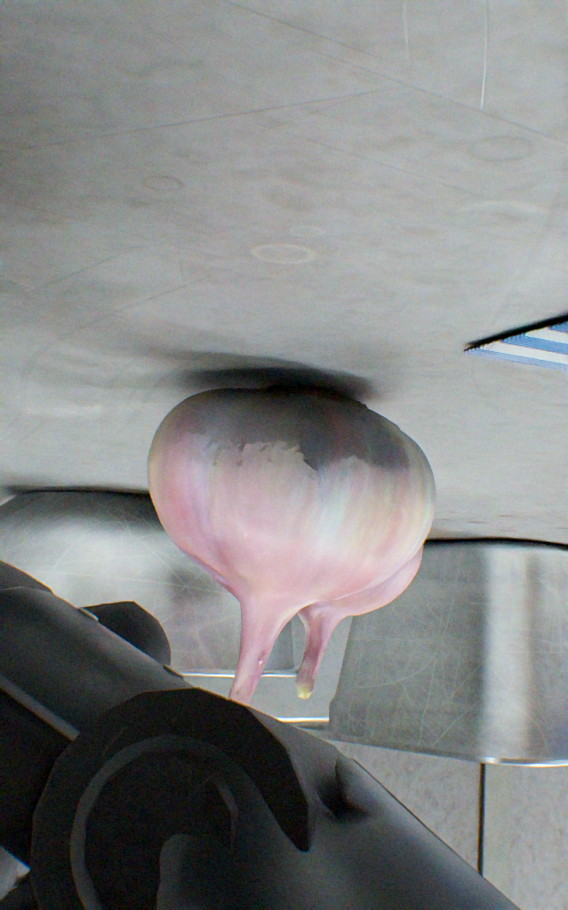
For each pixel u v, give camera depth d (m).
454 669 0.581
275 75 0.109
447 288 0.173
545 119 0.115
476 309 0.183
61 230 0.156
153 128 0.122
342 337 0.205
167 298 0.186
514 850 0.866
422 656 0.599
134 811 0.092
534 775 0.885
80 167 0.134
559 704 0.571
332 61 0.106
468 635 0.580
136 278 0.176
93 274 0.175
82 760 0.096
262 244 0.157
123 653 0.106
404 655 0.609
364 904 0.085
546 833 0.889
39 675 0.103
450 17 0.097
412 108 0.114
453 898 0.087
